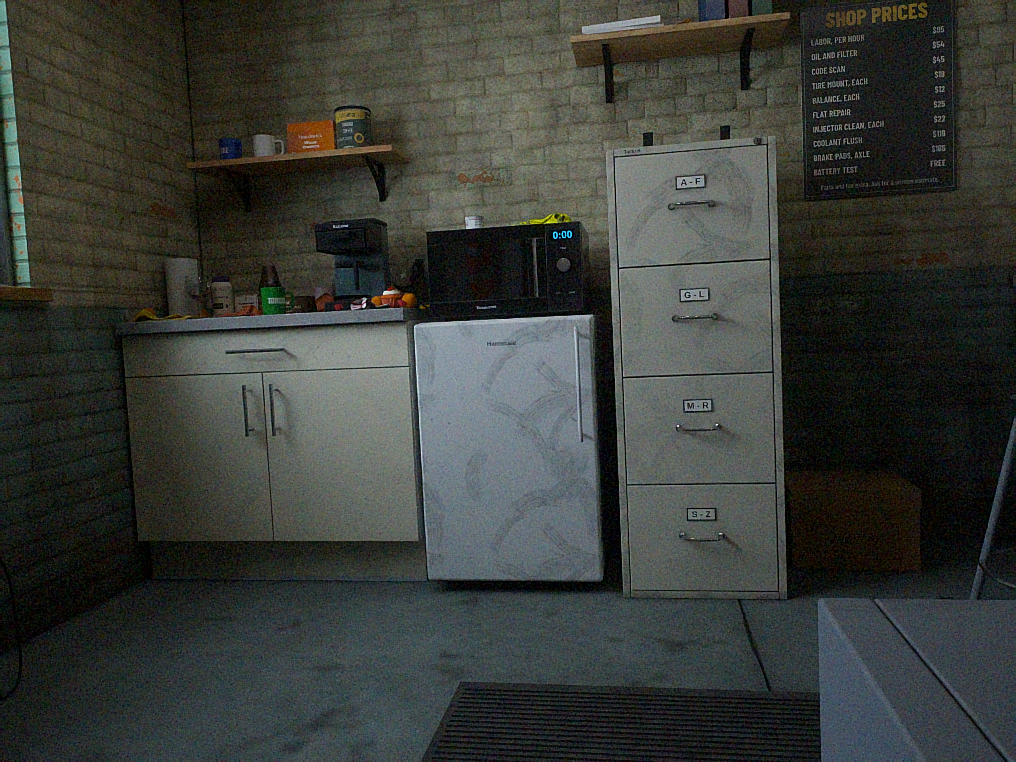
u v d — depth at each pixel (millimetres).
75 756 1568
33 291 2222
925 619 295
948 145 2640
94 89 2551
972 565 2449
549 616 2194
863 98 2674
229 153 2926
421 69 2930
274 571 2644
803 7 2691
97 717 1727
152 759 1543
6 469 2143
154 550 2715
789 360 2785
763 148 2154
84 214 2485
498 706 1673
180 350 2572
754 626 2054
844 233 2722
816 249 2742
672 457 2258
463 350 2355
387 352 2452
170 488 2615
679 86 2780
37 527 2244
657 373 2248
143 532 2644
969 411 2696
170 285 2814
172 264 2804
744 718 1581
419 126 2948
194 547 2688
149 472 2624
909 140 2660
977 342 2675
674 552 2277
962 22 2611
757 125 2746
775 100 2729
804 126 2713
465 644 2028
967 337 2679
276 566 2641
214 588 2583
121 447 2620
